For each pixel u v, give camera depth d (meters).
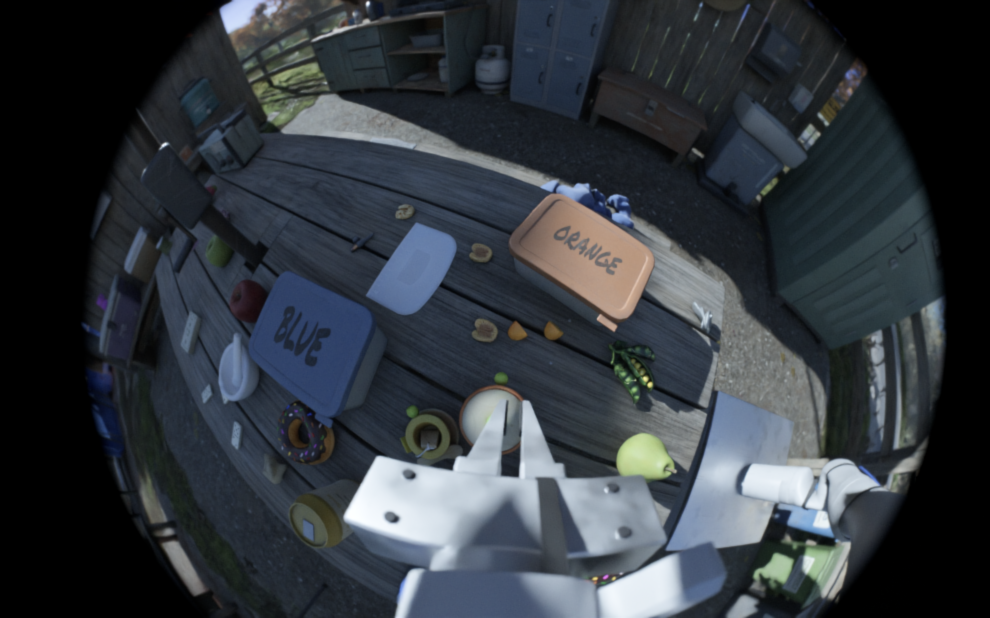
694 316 0.389
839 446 0.940
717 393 0.500
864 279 0.564
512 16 1.210
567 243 0.331
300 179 0.443
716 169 1.428
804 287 1.025
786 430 0.466
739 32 0.532
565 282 0.312
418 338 0.349
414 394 0.325
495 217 0.419
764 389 1.115
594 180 1.472
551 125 1.654
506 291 0.379
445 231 0.405
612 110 1.454
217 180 0.466
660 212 1.440
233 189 0.442
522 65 1.399
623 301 0.311
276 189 0.434
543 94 1.596
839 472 0.136
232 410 0.274
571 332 0.366
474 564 0.062
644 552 0.074
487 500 0.098
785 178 1.216
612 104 1.408
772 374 1.149
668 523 0.427
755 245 1.481
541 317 0.370
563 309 0.376
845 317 0.847
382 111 1.683
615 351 0.346
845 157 0.475
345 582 0.658
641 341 0.368
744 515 0.388
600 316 0.310
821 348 1.232
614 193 1.450
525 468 0.126
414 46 1.353
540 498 0.096
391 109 1.690
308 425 0.257
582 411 0.333
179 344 0.284
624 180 1.503
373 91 1.854
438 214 0.415
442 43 1.336
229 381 0.263
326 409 0.235
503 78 1.630
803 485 0.232
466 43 1.358
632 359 0.345
